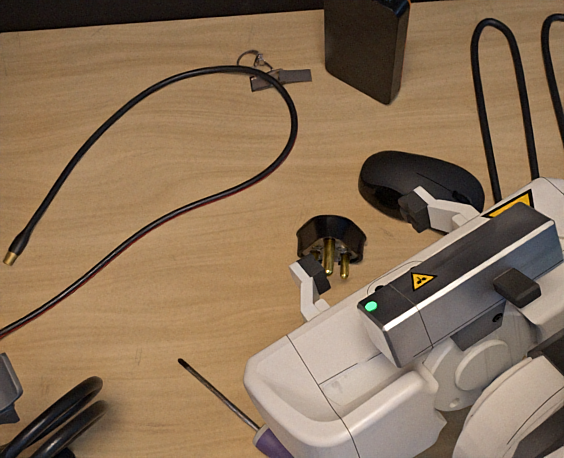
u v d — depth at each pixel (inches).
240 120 31.82
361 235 28.56
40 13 33.06
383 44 28.67
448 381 16.71
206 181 30.89
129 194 30.83
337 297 28.94
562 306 16.60
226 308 28.97
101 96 32.51
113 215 30.53
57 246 30.16
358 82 31.59
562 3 33.21
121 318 29.01
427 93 31.90
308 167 30.92
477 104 31.43
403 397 15.67
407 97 31.88
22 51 33.49
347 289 29.04
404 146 31.08
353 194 30.42
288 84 32.34
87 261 29.88
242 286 29.25
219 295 29.17
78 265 29.84
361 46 29.57
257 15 33.65
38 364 28.51
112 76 32.85
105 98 32.47
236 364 28.20
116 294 29.35
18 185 31.18
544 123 31.18
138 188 30.91
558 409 10.97
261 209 30.36
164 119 31.99
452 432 27.02
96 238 30.21
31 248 30.18
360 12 28.02
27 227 30.13
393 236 29.72
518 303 14.45
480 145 30.95
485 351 16.54
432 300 14.59
